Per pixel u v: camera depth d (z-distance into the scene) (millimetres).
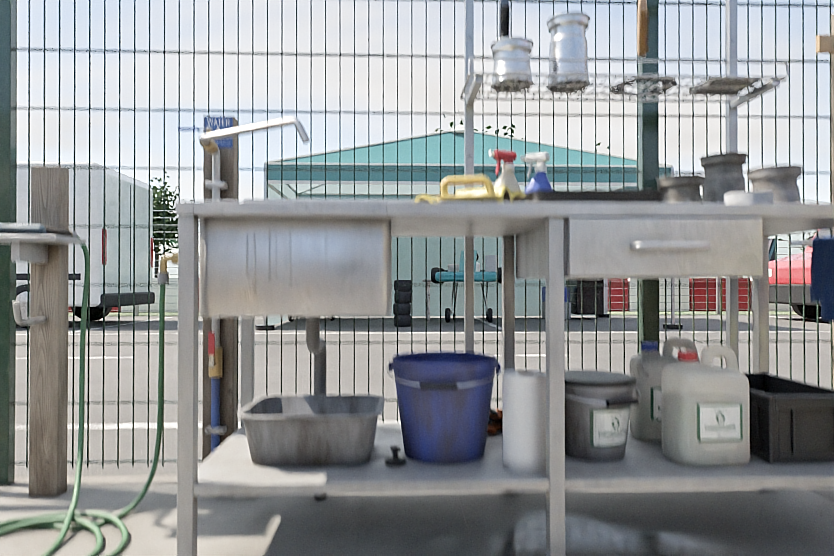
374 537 1618
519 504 1859
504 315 1967
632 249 1391
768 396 1526
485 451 1634
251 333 1934
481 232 1846
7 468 2044
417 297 11903
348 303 1417
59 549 1550
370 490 1381
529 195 1511
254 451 1493
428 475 1430
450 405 1490
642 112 2144
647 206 1397
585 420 1531
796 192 1625
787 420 1532
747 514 1783
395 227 1680
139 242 10479
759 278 2003
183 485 1361
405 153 9536
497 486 1392
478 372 1506
